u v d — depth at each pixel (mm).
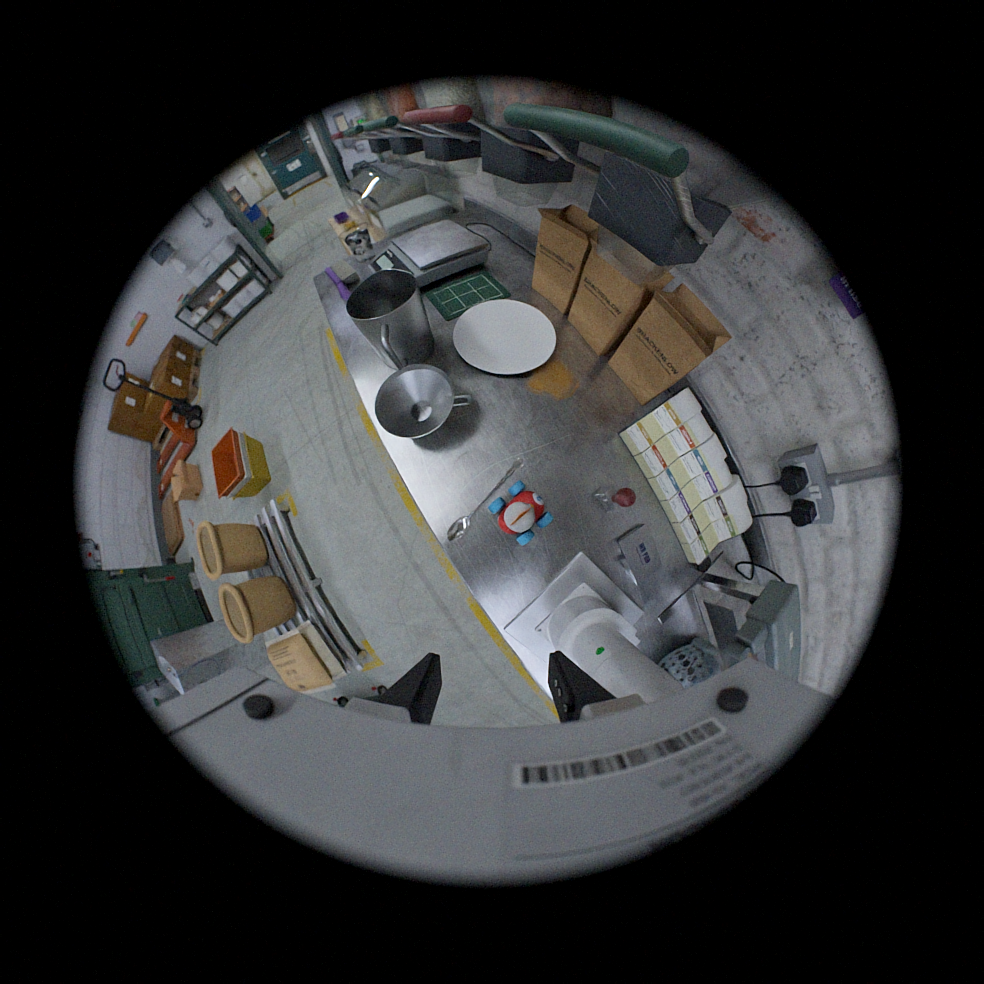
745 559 410
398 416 425
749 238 117
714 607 337
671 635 396
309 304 1576
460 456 455
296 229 1925
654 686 155
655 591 412
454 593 1259
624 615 400
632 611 401
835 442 149
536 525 436
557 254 362
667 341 304
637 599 412
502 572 426
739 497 336
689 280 274
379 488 1340
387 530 1309
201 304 1192
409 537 1302
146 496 1142
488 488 446
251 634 719
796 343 156
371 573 1278
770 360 219
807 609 240
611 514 436
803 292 97
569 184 280
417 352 441
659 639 397
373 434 1382
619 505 388
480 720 1135
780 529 320
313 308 1564
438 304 502
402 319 340
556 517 437
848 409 105
